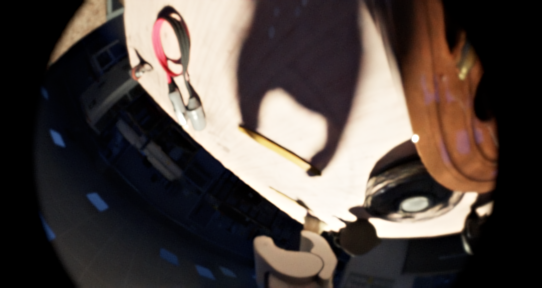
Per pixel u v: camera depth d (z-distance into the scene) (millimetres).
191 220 4774
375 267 1223
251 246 6157
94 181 1904
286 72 93
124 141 3326
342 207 212
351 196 173
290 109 119
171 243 3252
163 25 89
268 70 98
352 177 143
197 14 73
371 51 51
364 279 1190
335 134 114
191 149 2330
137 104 1725
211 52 105
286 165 196
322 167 158
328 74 78
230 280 3174
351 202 185
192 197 5027
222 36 87
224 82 130
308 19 55
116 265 798
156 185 4210
